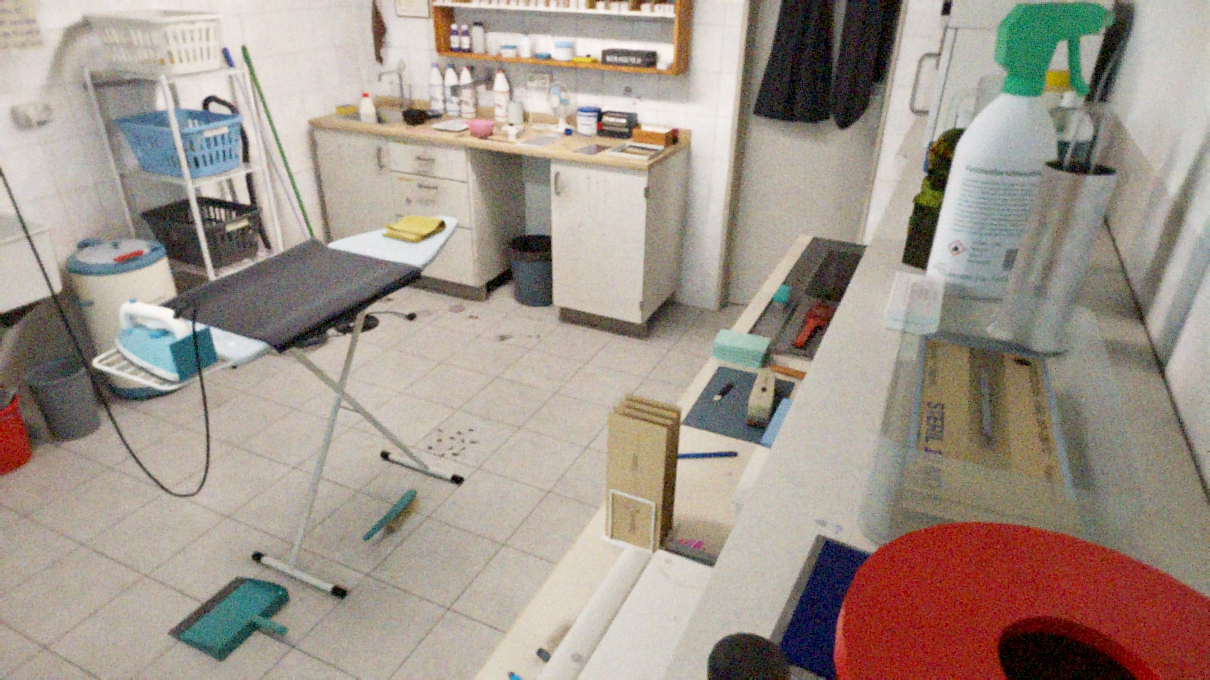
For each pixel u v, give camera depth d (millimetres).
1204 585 402
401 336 3703
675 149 3513
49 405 2800
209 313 1871
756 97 3577
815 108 3451
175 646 2054
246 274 2065
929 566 229
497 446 2897
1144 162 836
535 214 4258
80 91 3010
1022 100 653
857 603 215
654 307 3748
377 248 2299
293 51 3897
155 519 2505
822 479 479
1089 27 625
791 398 1557
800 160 3645
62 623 2118
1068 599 218
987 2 1135
